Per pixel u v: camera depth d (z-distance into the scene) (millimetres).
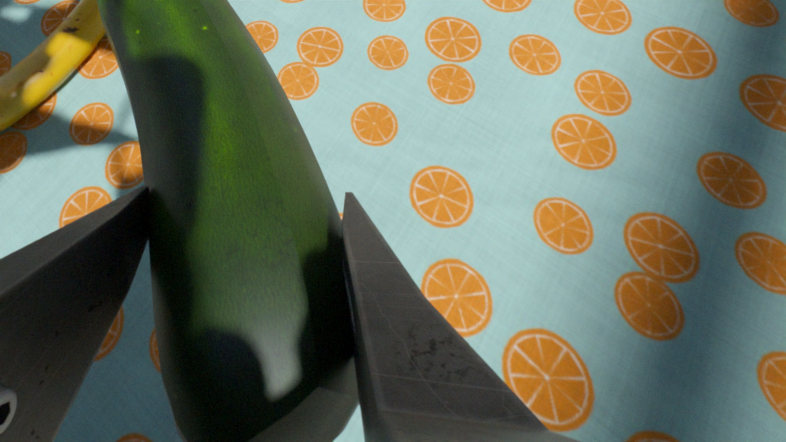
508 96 295
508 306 235
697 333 219
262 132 117
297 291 90
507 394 53
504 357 224
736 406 204
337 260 100
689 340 218
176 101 126
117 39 152
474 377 56
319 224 103
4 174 308
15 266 85
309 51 331
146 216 117
